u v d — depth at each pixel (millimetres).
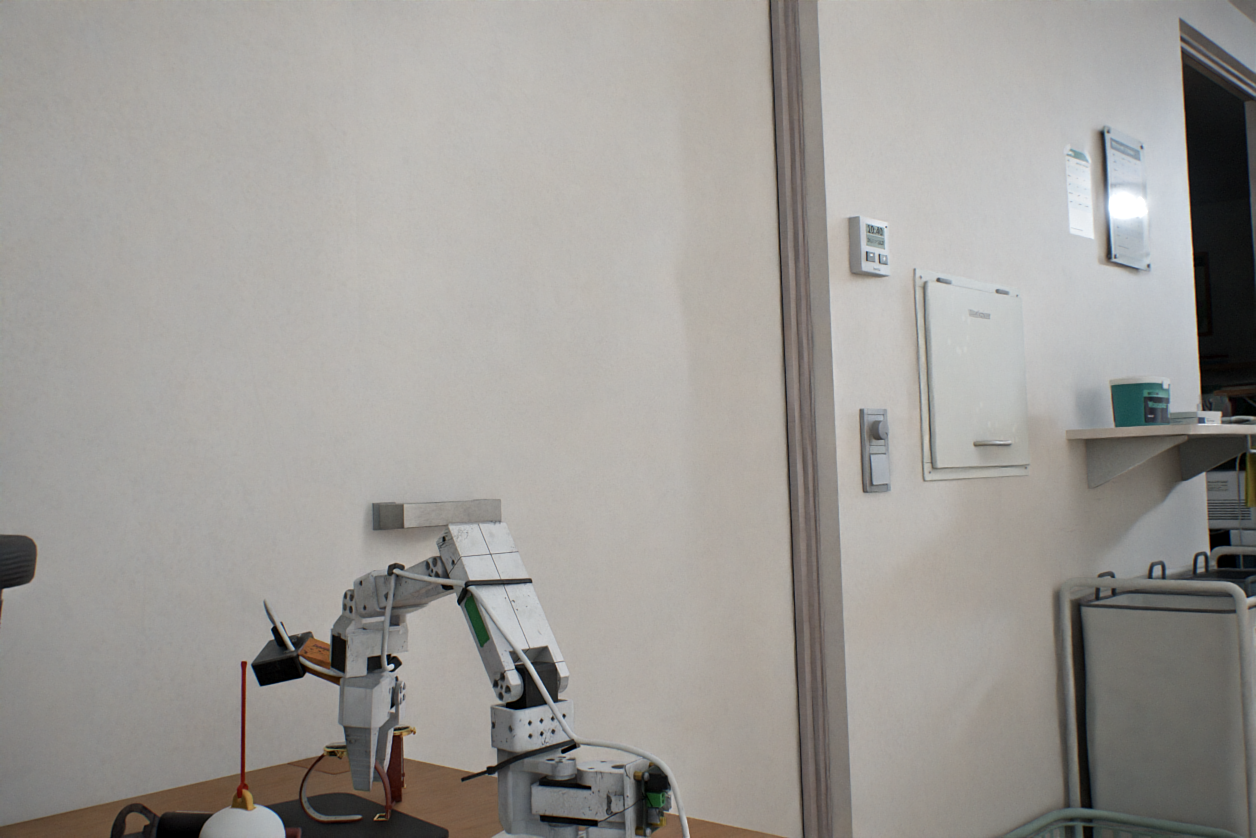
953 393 2453
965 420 2484
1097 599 2842
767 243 2187
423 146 1623
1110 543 3051
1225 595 2855
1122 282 3216
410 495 1573
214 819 860
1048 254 2881
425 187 1622
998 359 2610
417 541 1577
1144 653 2667
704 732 1976
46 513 1159
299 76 1394
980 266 2619
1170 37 3615
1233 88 4382
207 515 1279
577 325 1817
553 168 1800
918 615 2339
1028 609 2690
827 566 2172
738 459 2086
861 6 2319
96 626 1187
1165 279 3459
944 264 2500
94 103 1217
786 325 2195
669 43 2016
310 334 1384
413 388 1587
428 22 1642
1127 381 2831
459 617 1620
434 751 1577
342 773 1241
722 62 2120
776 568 2148
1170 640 2630
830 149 2209
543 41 1801
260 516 1324
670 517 1947
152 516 1235
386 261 1567
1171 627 2628
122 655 1204
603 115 1887
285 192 1371
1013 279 2734
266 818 864
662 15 2007
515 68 1756
